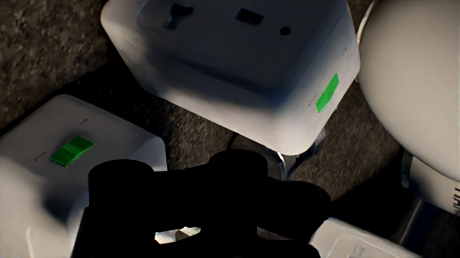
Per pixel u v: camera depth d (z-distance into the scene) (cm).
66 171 33.9
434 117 50.1
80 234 25.5
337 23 35.0
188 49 35.3
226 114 37.1
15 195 34.0
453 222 112.9
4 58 34.5
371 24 53.2
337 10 34.9
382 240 56.9
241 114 36.2
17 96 35.7
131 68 38.7
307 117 36.0
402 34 51.0
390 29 51.7
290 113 35.0
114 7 36.8
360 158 60.5
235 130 38.2
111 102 39.9
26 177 33.9
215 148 47.2
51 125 35.6
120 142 34.9
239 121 37.1
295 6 35.2
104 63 38.8
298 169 54.6
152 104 42.1
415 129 51.4
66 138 35.1
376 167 62.8
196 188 26.7
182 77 36.1
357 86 56.7
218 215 27.1
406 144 53.1
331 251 57.6
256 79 34.2
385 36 51.9
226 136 47.6
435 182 63.5
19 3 34.2
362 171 61.4
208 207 26.8
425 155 52.3
